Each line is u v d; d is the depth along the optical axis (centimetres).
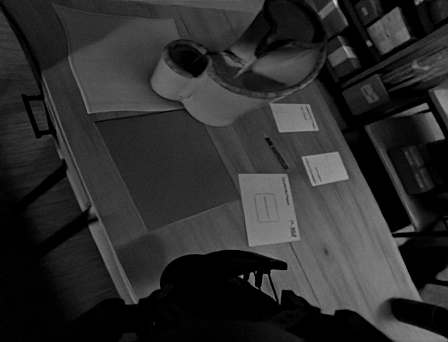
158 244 52.9
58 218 124.0
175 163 58.7
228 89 48.0
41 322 110.9
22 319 108.9
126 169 54.0
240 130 68.5
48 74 52.2
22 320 108.8
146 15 65.7
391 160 202.6
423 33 191.0
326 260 69.2
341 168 80.4
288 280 63.0
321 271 67.6
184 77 52.1
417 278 213.9
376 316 71.6
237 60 49.7
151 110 59.4
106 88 56.5
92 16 59.3
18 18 52.8
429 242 238.8
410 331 75.5
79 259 123.3
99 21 59.6
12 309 108.4
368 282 73.5
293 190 70.7
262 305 19.3
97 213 49.9
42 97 61.0
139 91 59.5
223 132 66.2
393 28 177.8
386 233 81.6
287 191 69.3
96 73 56.4
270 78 51.5
